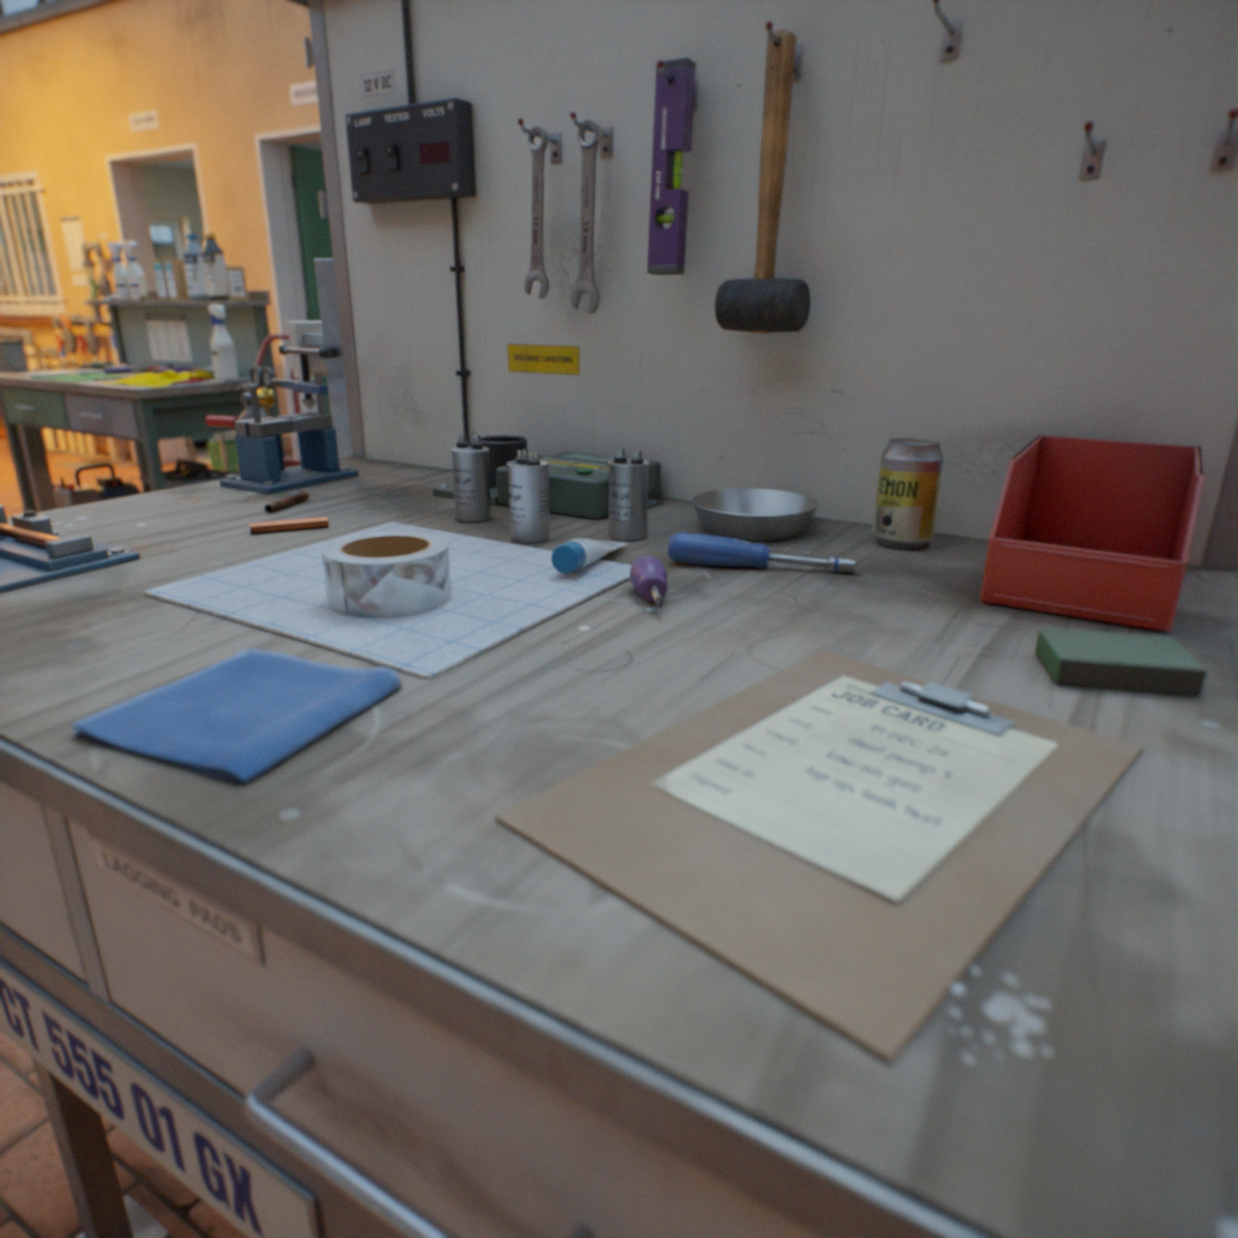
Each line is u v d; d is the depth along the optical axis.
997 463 0.985
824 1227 0.284
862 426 1.053
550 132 1.158
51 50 5.834
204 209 5.493
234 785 0.490
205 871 0.442
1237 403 0.854
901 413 1.025
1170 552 0.904
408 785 0.491
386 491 1.253
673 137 1.018
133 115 5.585
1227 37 0.782
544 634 0.716
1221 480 0.879
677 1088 0.307
